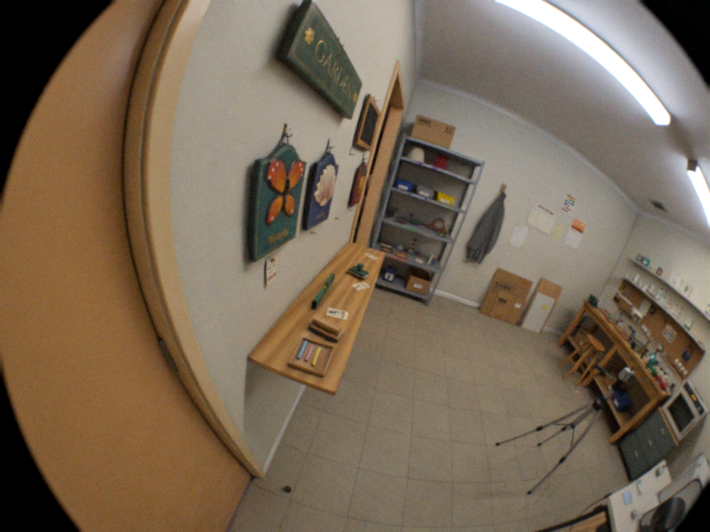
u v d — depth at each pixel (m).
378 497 0.873
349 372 1.616
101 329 0.143
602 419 1.486
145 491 0.155
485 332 2.581
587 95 0.778
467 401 1.607
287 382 0.985
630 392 1.465
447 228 2.669
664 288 1.294
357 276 1.095
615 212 1.988
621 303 2.070
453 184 2.410
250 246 0.413
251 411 0.619
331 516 0.727
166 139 0.145
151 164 0.140
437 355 2.025
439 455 1.163
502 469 1.082
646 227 1.671
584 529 0.386
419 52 1.283
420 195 2.215
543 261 2.601
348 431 1.204
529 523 0.680
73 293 0.095
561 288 2.699
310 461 0.972
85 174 0.078
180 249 0.245
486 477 1.031
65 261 0.078
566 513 0.662
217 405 0.390
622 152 1.068
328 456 1.029
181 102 0.143
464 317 2.765
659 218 1.382
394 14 0.528
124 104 0.086
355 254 1.323
